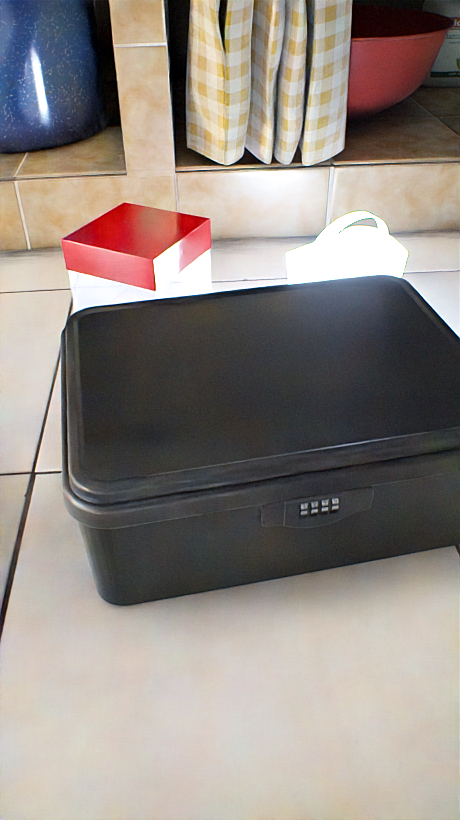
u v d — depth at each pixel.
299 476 0.379
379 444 0.385
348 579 0.440
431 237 0.871
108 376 0.447
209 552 0.407
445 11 1.051
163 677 0.387
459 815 0.324
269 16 0.673
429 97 1.075
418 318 0.501
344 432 0.397
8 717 0.368
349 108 0.877
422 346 0.470
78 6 0.817
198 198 0.834
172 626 0.414
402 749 0.351
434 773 0.340
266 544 0.413
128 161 0.798
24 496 0.506
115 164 0.823
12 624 0.416
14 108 0.826
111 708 0.372
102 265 0.578
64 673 0.389
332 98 0.737
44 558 0.458
